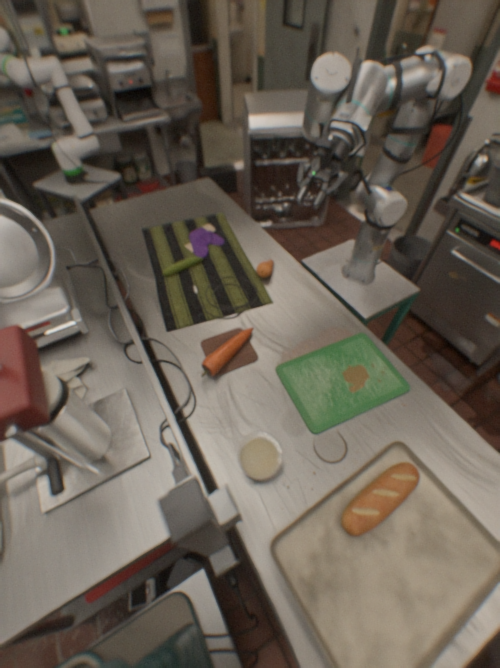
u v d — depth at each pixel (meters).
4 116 2.316
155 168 3.343
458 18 3.197
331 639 0.621
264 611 1.315
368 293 1.418
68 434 0.687
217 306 1.191
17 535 0.739
